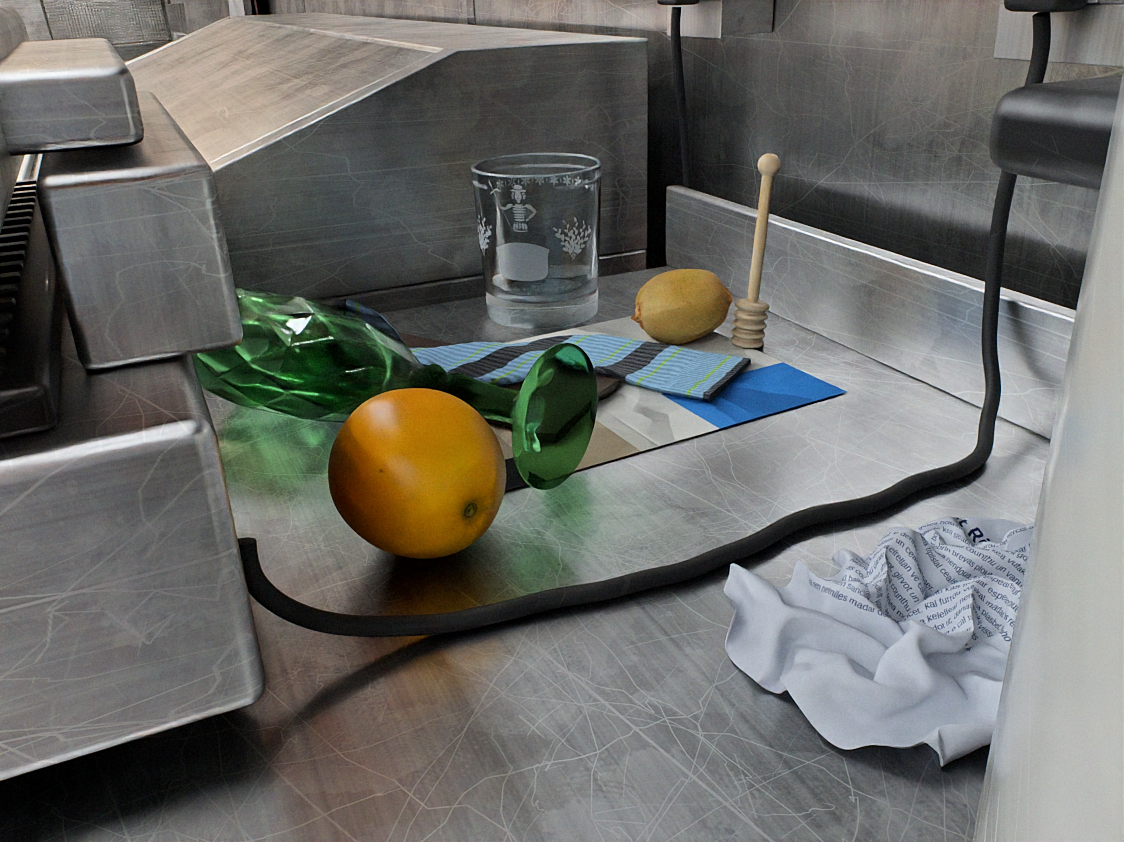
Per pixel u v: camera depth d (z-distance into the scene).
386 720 0.291
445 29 0.955
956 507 0.395
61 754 0.255
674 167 0.812
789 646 0.305
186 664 0.261
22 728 0.248
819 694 0.280
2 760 0.248
